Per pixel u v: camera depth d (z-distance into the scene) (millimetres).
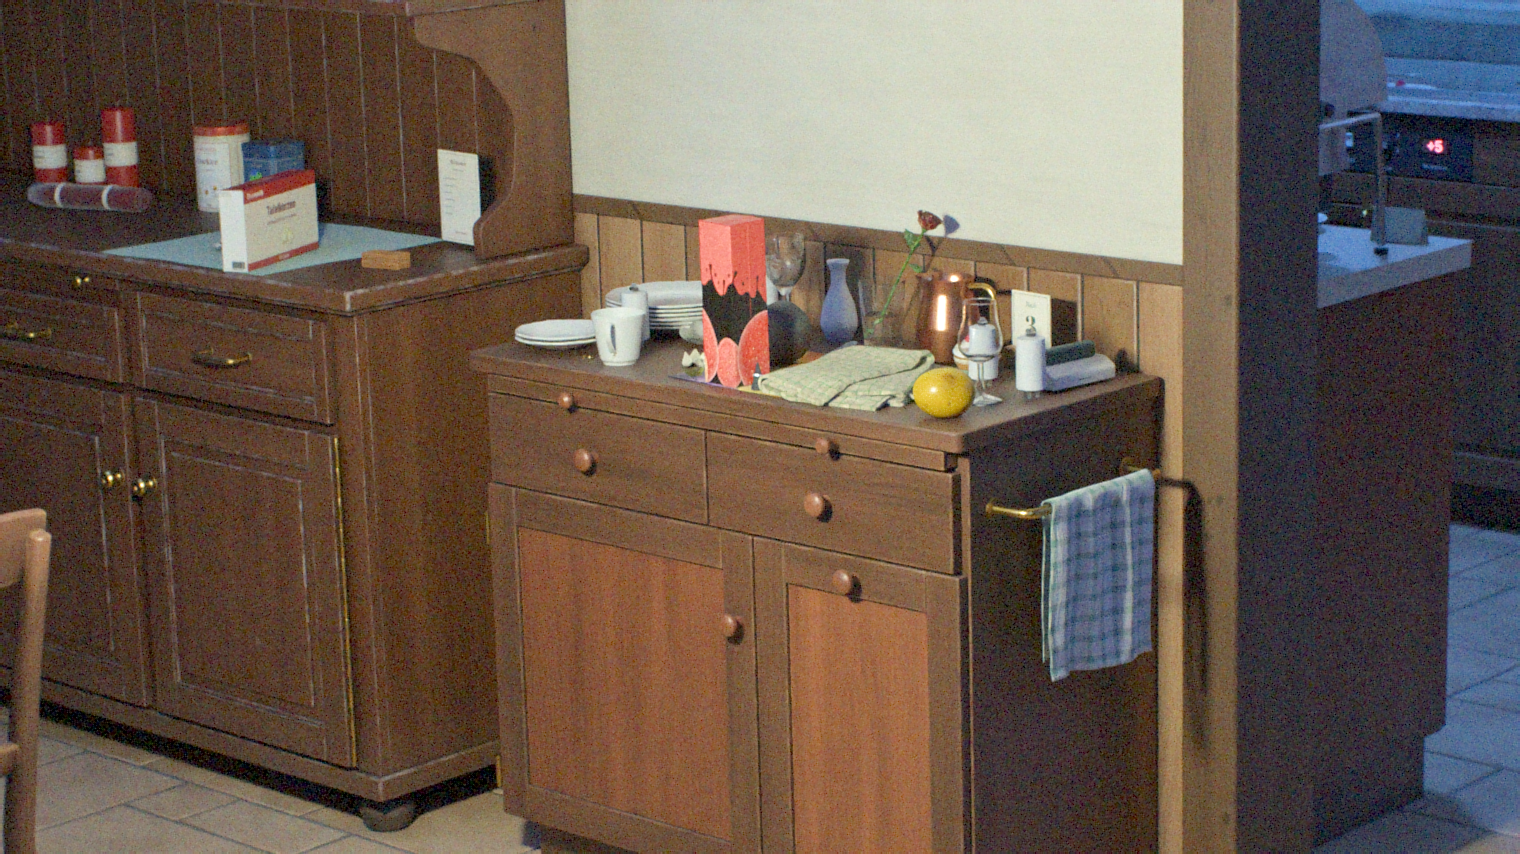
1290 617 4865
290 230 5447
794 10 5122
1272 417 4760
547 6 5413
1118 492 4621
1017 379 4638
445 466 5374
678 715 4947
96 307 5606
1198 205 4669
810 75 5125
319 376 5244
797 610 4741
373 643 5314
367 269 5335
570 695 5100
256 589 5459
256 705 5519
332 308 5173
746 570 4784
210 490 5492
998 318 4866
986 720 4597
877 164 5068
